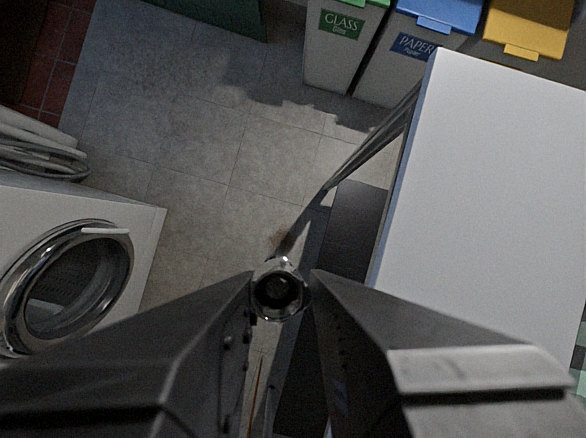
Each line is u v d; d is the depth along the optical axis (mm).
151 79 1184
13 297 525
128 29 1183
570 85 954
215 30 1199
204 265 1181
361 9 739
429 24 705
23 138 892
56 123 1165
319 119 1212
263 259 1192
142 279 1112
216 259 1184
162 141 1182
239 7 1014
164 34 1189
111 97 1176
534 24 715
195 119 1189
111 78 1177
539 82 298
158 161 1180
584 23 734
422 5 703
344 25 810
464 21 707
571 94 299
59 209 615
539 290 294
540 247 295
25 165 984
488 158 294
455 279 291
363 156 625
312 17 812
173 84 1188
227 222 1188
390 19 752
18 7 1160
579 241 297
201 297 65
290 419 958
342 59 970
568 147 298
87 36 1176
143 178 1176
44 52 1168
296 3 1114
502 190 294
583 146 299
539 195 296
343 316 55
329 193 1208
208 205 1186
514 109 296
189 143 1187
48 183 787
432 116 292
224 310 55
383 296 62
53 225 611
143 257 1069
